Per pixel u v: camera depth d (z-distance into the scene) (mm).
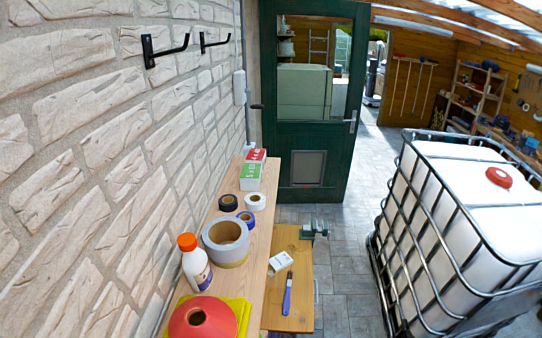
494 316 743
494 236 681
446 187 932
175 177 478
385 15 2385
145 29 312
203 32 540
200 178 617
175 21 403
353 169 3275
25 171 150
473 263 711
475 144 3331
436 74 3945
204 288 446
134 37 290
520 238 633
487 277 641
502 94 2510
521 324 1041
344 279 1797
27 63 134
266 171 862
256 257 537
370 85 5714
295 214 2519
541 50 1401
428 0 1561
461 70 3555
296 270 913
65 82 188
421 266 1092
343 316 1512
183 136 506
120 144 293
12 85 123
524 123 2134
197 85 559
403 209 1446
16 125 135
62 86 185
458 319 753
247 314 396
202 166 635
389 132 4476
